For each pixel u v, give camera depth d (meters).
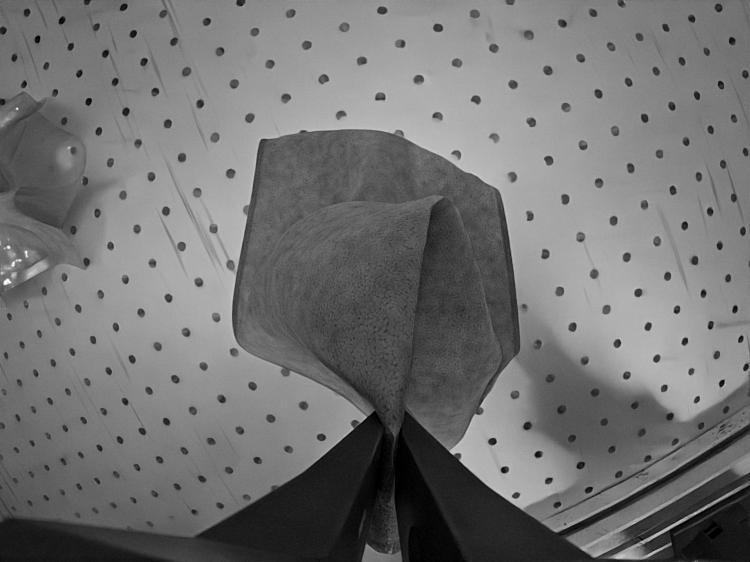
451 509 0.052
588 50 0.212
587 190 0.223
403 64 0.219
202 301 0.242
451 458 0.069
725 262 0.223
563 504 0.250
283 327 0.162
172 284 0.241
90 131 0.231
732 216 0.219
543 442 0.244
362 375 0.092
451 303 0.167
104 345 0.249
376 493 0.082
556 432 0.243
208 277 0.240
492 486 0.249
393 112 0.223
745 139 0.212
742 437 0.219
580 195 0.224
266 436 0.251
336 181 0.216
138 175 0.233
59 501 0.272
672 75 0.210
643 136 0.217
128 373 0.251
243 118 0.226
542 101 0.218
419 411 0.190
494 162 0.224
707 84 0.209
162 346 0.247
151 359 0.249
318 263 0.131
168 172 0.232
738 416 0.230
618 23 0.208
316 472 0.060
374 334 0.096
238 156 0.229
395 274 0.107
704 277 0.225
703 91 0.210
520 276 0.231
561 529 0.235
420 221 0.122
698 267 0.225
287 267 0.147
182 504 0.263
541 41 0.213
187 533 0.267
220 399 0.253
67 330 0.250
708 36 0.204
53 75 0.227
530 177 0.224
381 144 0.200
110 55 0.224
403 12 0.214
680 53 0.207
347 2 0.215
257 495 0.258
